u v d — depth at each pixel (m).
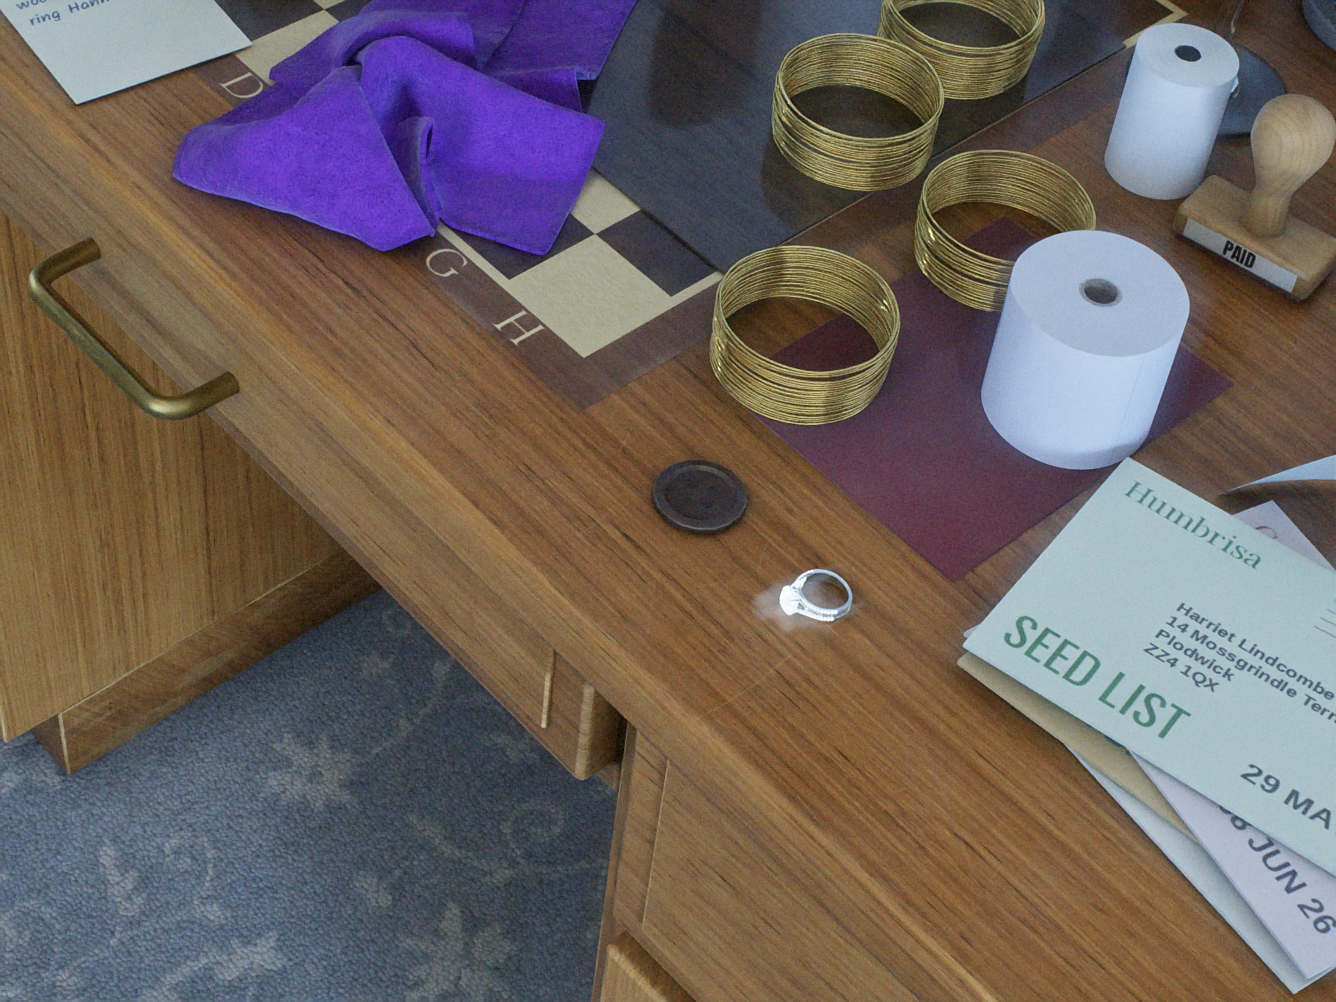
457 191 0.954
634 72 1.016
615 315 0.919
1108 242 0.885
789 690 0.806
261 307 0.904
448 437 0.868
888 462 0.879
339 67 0.941
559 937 1.597
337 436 0.895
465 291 0.920
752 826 0.791
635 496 0.858
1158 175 0.987
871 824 0.772
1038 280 0.867
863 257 0.955
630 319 0.918
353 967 1.568
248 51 1.004
